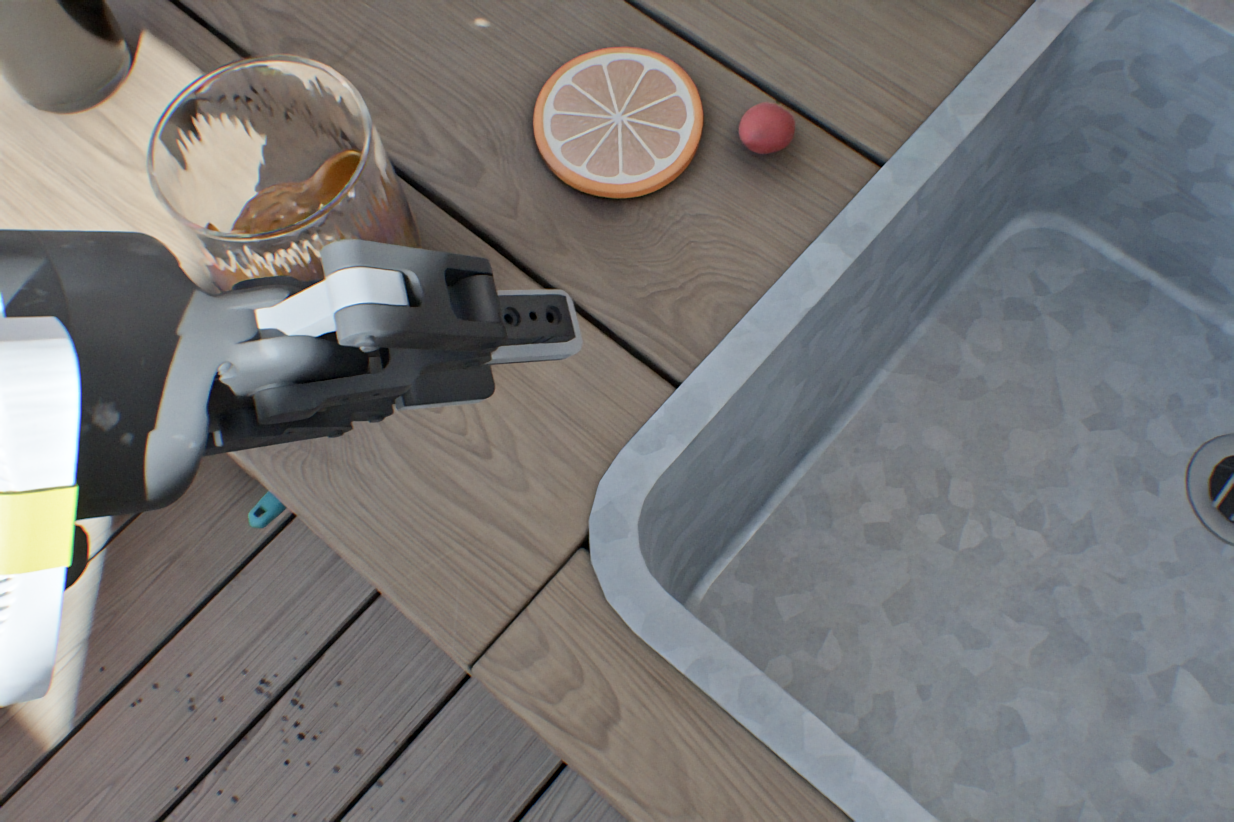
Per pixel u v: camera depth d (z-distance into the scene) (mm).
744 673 425
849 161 519
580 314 503
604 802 1227
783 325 483
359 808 1233
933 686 583
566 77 534
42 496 230
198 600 1331
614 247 505
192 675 1297
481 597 443
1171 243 649
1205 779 561
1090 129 628
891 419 643
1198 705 575
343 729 1267
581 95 530
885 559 611
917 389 650
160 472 291
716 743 418
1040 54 537
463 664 435
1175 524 613
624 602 437
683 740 419
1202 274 649
